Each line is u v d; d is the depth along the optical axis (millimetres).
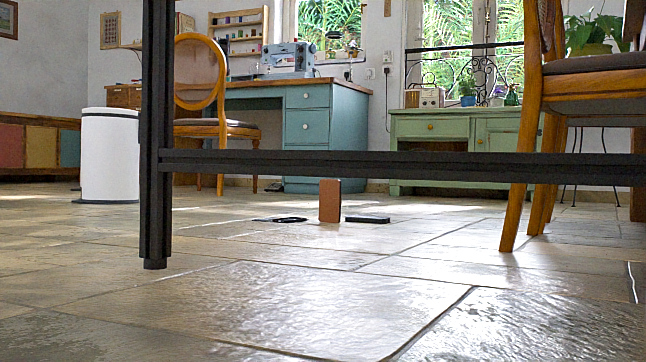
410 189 4131
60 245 1331
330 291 911
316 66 4554
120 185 2633
